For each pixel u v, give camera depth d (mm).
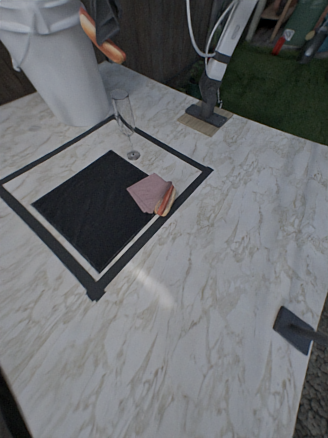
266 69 2669
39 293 404
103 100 704
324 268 424
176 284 406
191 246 452
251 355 345
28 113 759
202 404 315
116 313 380
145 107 786
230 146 647
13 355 354
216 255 439
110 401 319
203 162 609
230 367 337
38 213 511
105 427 306
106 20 428
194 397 319
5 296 404
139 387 325
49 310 387
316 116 2060
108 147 656
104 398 321
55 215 506
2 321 381
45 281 416
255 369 336
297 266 426
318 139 1891
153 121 734
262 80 2528
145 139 677
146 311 380
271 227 477
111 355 347
